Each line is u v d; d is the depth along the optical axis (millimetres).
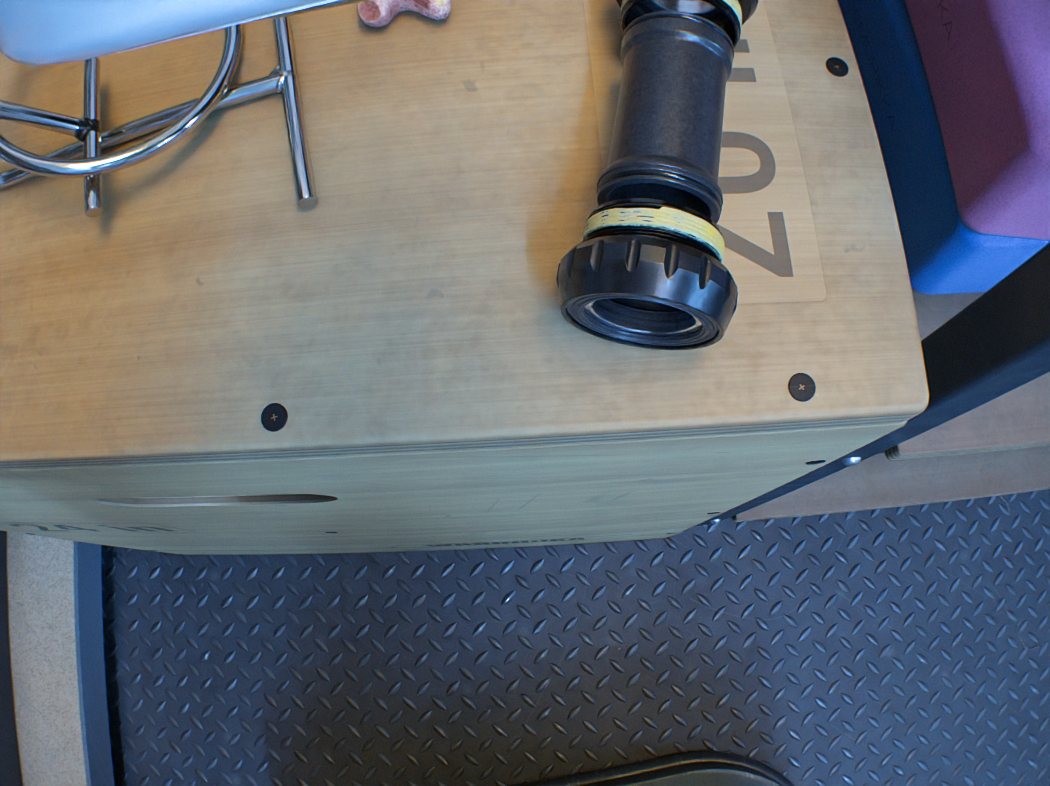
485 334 220
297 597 811
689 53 195
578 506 412
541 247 225
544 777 761
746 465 294
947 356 242
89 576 716
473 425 215
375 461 242
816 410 212
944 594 775
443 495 337
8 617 688
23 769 655
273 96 241
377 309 223
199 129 240
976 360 222
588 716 772
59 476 253
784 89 232
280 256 229
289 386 220
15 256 235
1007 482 697
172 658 803
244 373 222
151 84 246
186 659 802
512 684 783
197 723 787
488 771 765
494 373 218
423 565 812
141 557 827
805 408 212
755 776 692
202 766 776
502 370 218
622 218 185
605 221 188
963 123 267
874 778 738
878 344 214
